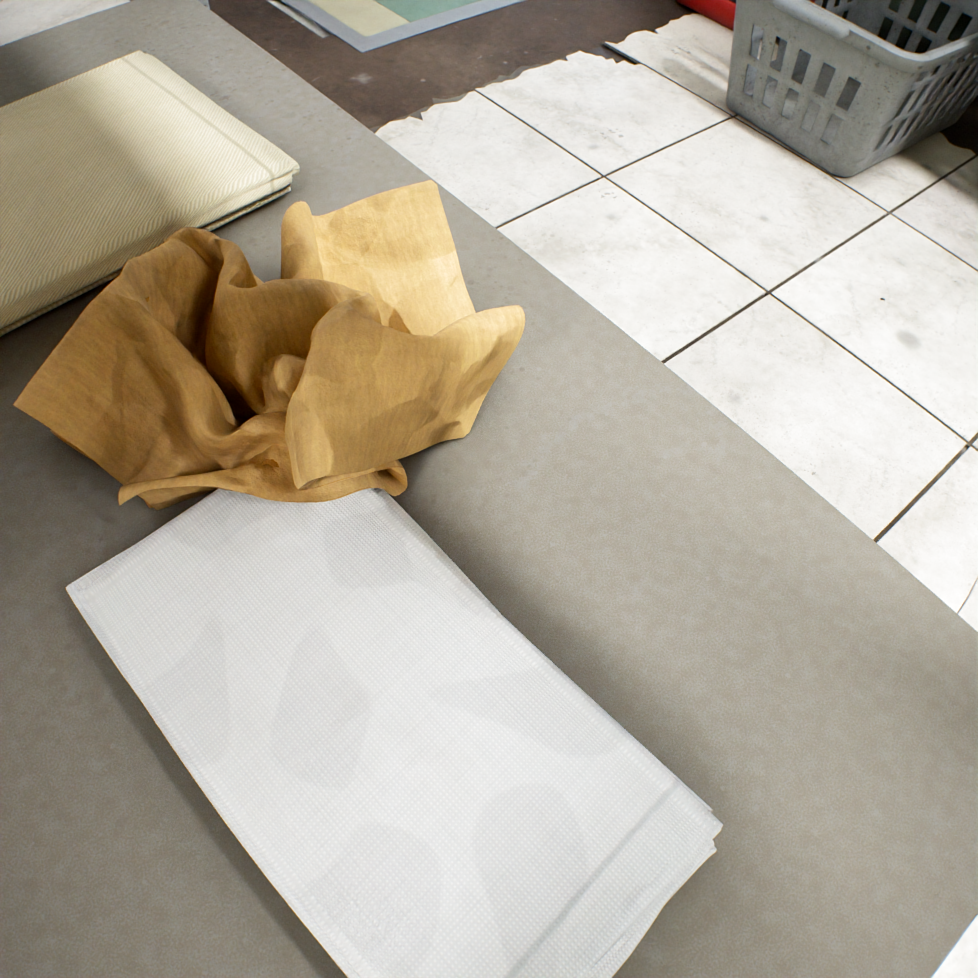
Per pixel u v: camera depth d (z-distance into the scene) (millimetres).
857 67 1023
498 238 415
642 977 225
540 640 286
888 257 1071
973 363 958
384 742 237
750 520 320
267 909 231
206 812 247
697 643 288
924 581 774
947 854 247
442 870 216
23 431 330
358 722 240
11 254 365
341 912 208
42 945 220
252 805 223
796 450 862
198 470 310
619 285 1004
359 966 201
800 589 303
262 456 297
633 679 279
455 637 257
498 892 214
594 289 997
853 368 940
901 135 1163
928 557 790
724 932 232
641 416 349
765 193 1141
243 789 226
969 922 234
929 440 880
